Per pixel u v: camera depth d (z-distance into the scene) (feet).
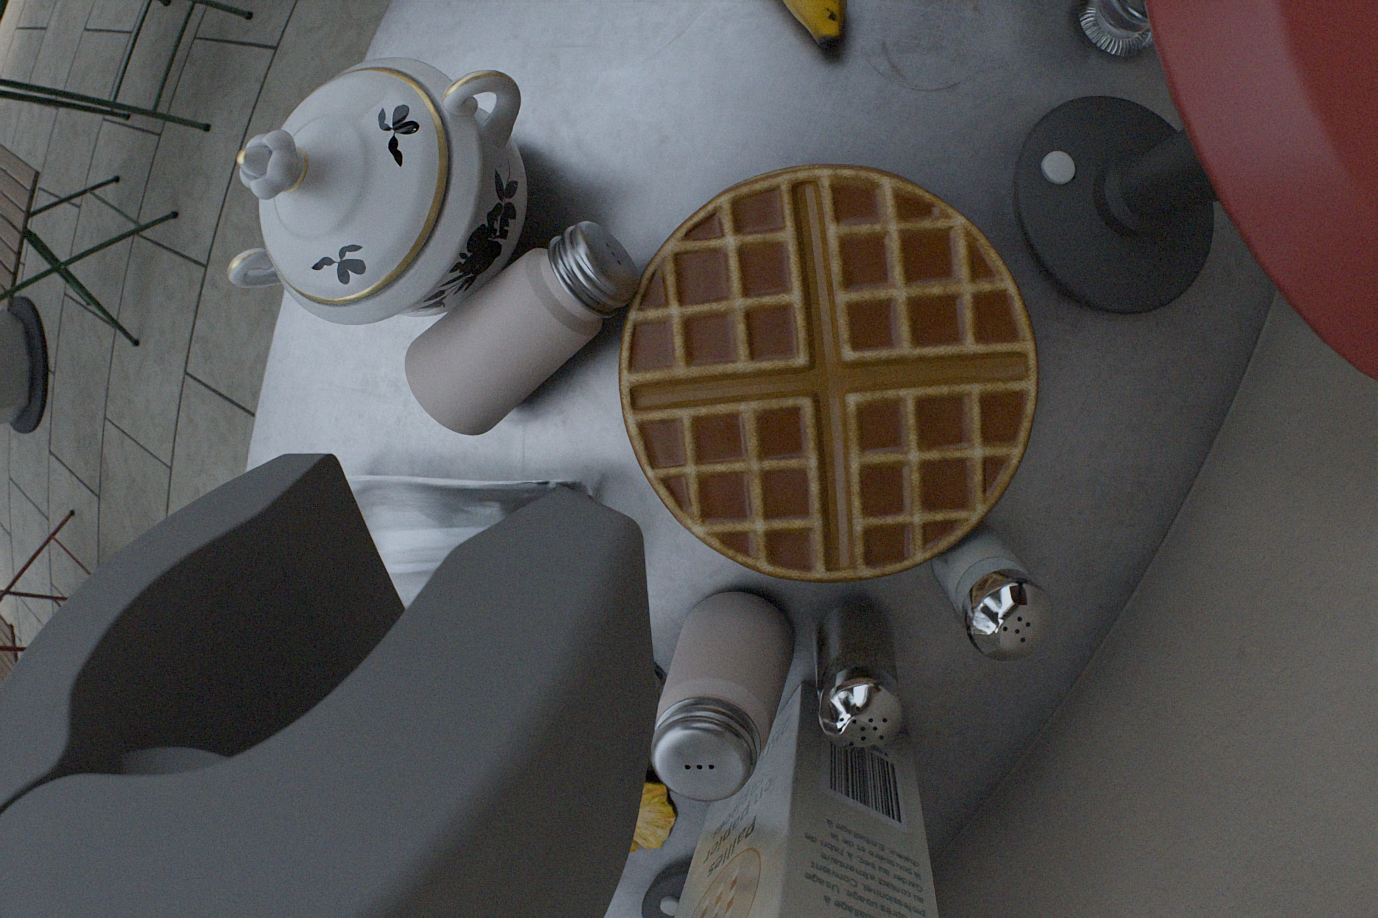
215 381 4.849
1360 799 0.350
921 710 1.028
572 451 1.064
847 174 0.768
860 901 0.625
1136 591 0.903
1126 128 0.722
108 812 0.171
